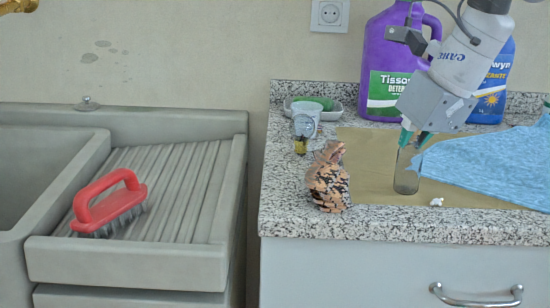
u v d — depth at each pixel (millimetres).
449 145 1036
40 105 1287
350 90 1272
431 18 1135
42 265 824
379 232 793
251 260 1473
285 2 1219
